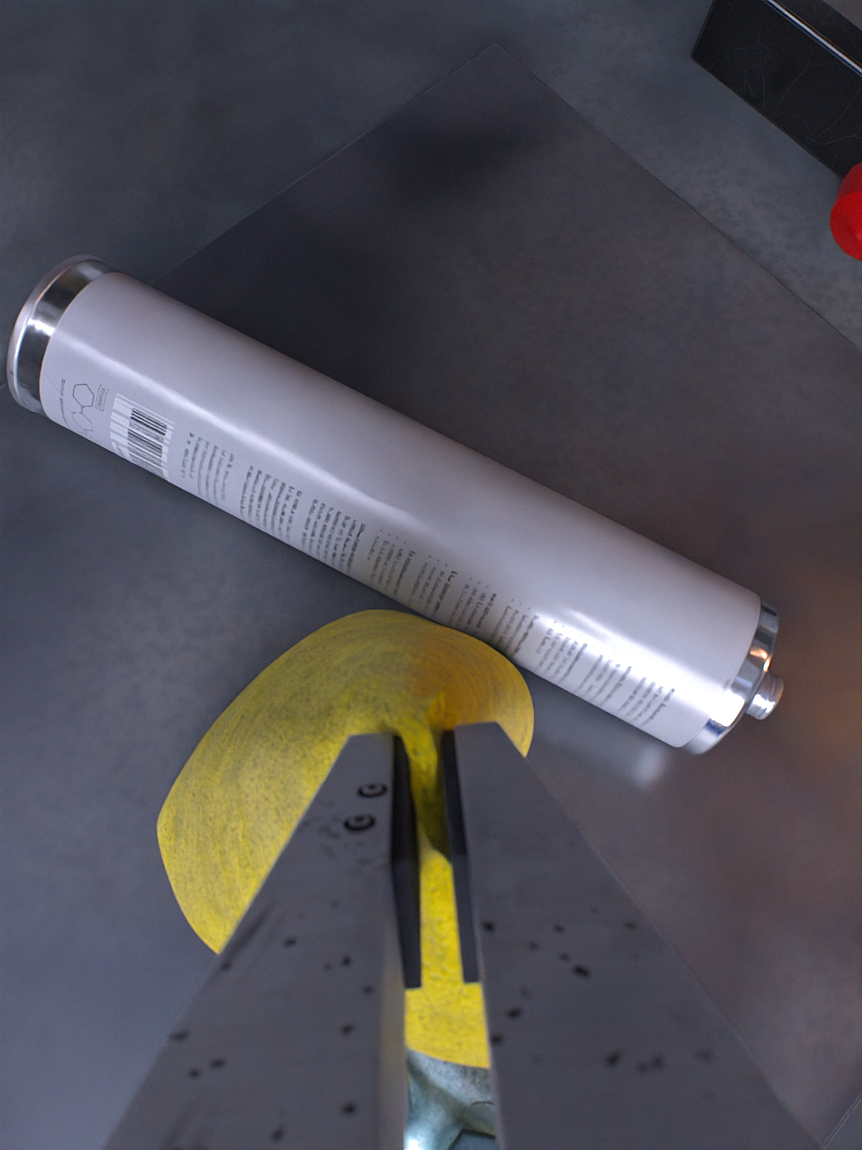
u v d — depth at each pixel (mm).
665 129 368
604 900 87
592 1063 68
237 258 319
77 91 351
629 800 271
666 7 389
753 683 237
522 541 243
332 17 373
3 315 319
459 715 154
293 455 247
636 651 240
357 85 363
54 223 332
